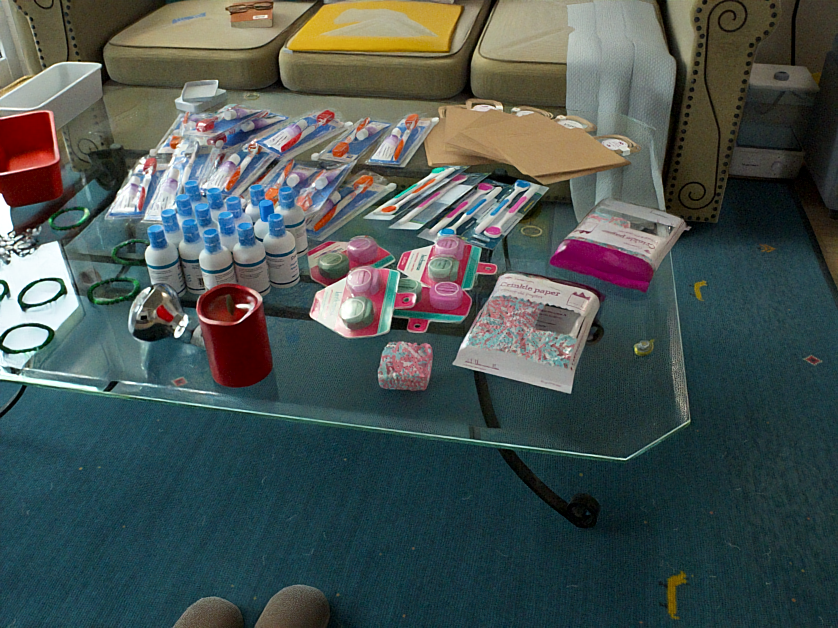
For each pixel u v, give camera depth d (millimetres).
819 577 1169
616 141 1444
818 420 1438
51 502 1320
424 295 1058
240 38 2049
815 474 1333
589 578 1182
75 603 1160
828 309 1716
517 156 1343
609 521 1268
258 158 1354
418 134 1476
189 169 1297
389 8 2212
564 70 1863
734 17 1700
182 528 1273
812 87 2084
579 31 1986
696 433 1424
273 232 1040
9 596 1170
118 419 1484
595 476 1347
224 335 869
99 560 1223
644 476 1344
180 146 1449
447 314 1022
